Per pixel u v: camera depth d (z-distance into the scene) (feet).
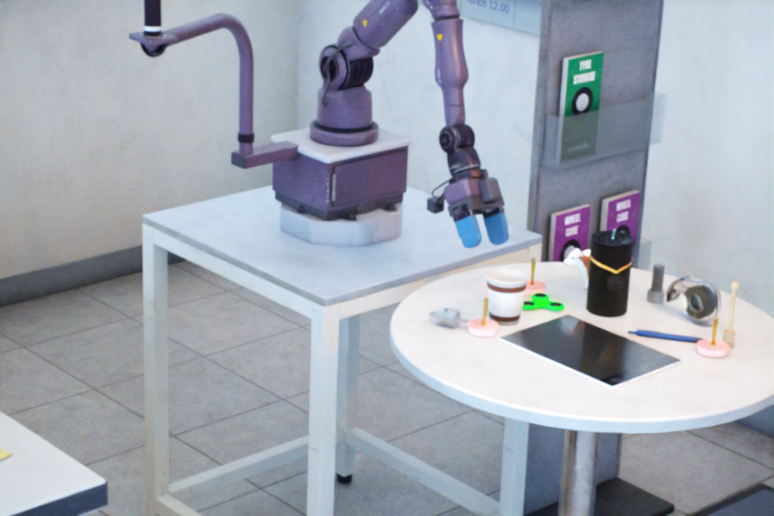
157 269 11.188
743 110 13.561
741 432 14.066
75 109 15.910
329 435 10.239
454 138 9.888
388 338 15.591
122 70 16.130
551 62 11.301
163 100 16.536
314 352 10.070
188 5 16.417
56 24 15.527
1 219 15.724
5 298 15.958
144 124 16.469
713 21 13.598
